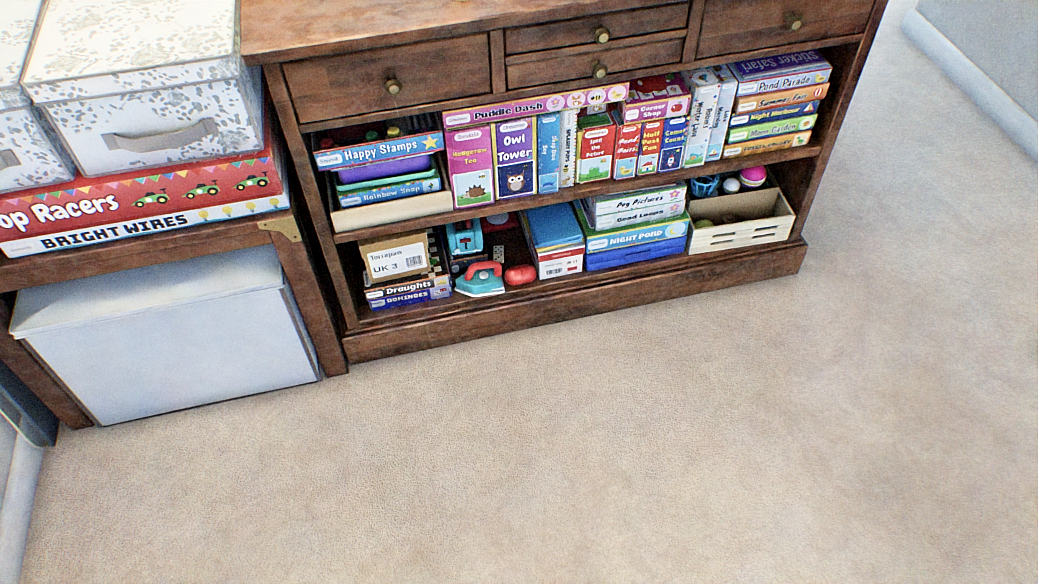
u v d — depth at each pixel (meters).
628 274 1.721
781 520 1.459
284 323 1.514
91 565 1.437
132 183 1.200
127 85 1.089
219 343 1.515
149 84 1.095
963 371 1.661
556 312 1.739
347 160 1.337
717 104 1.434
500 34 1.188
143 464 1.569
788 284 1.830
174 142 1.156
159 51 1.097
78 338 1.412
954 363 1.675
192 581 1.413
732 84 1.404
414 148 1.352
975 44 2.232
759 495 1.492
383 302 1.635
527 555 1.428
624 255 1.691
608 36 1.205
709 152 1.524
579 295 1.711
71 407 1.564
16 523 1.448
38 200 1.184
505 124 1.347
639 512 1.476
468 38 1.182
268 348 1.562
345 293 1.555
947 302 1.783
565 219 1.656
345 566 1.424
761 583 1.385
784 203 1.724
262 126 1.261
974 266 1.851
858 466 1.526
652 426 1.595
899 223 1.949
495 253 1.738
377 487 1.523
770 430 1.582
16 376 1.486
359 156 1.337
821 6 1.291
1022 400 1.612
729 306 1.792
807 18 1.303
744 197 1.717
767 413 1.608
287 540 1.459
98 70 1.071
